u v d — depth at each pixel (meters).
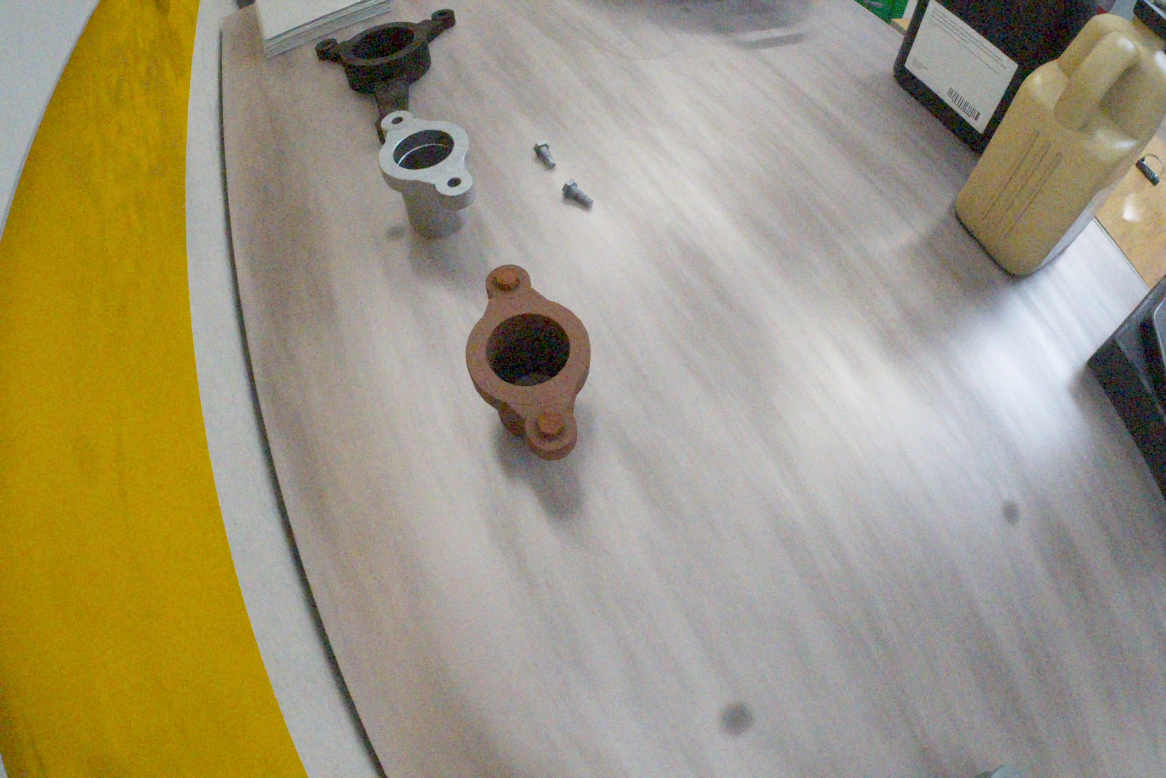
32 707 0.091
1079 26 0.362
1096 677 0.296
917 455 0.388
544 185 0.503
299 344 0.429
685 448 0.392
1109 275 0.480
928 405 0.406
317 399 0.408
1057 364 0.424
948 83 0.533
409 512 0.371
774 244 0.475
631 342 0.430
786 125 0.552
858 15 0.696
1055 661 0.308
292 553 0.370
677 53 0.610
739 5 0.680
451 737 0.306
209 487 0.285
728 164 0.519
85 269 0.214
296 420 0.400
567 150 0.525
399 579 0.351
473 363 0.334
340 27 0.658
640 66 0.595
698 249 0.470
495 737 0.307
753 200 0.498
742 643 0.333
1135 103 0.298
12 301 0.147
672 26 0.642
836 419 0.401
